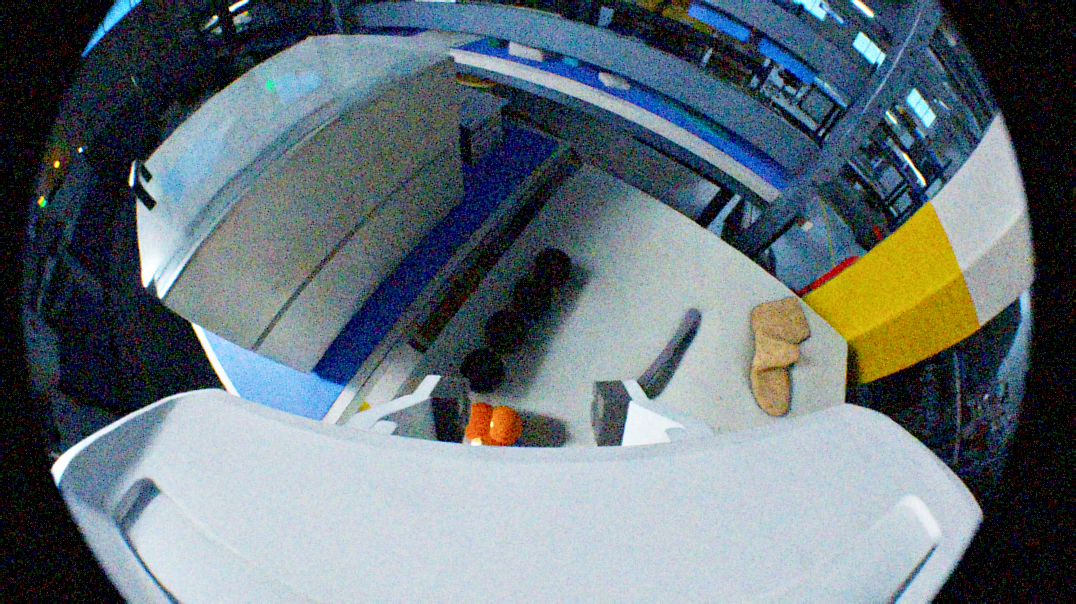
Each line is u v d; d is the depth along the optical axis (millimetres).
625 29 1836
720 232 1679
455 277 437
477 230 458
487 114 466
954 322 152
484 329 286
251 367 322
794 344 272
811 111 3543
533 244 334
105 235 1015
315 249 248
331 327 326
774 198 581
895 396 1012
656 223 368
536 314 286
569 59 714
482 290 304
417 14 641
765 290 341
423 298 401
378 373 364
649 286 324
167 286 114
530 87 769
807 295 589
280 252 210
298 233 220
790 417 264
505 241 1480
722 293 331
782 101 3591
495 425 218
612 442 87
